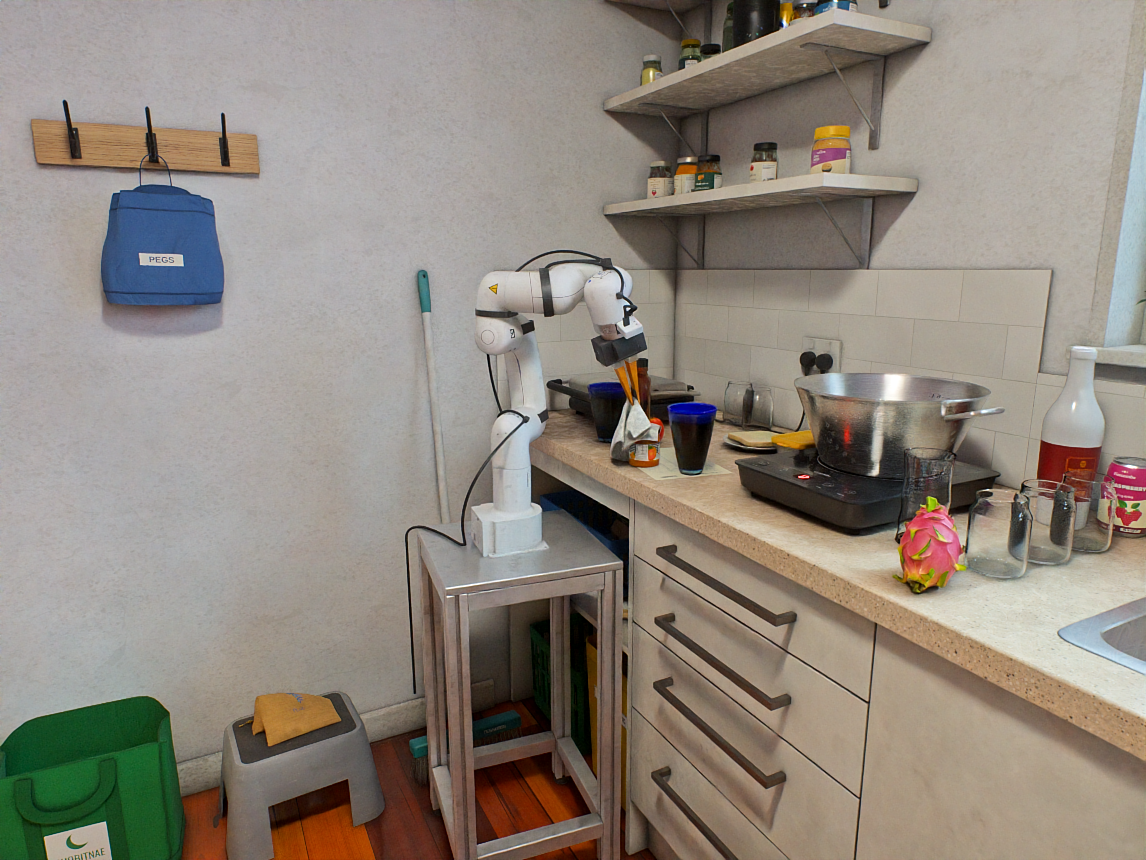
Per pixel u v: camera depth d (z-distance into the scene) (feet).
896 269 5.130
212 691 6.121
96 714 5.550
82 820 5.058
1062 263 4.156
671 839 4.908
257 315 5.742
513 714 6.627
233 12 5.297
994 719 2.728
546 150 6.565
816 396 4.049
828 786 3.539
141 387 5.474
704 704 4.403
